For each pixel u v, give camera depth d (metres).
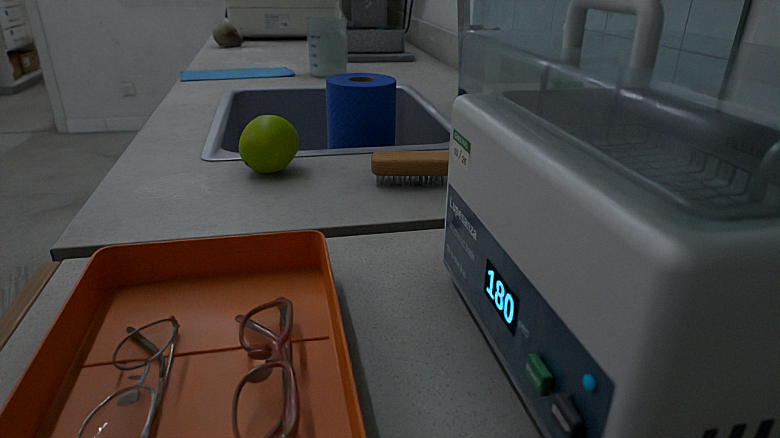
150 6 3.600
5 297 1.960
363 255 0.464
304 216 0.534
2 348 0.348
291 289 0.403
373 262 0.454
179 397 0.302
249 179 0.622
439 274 0.438
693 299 0.173
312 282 0.412
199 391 0.306
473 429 0.292
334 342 0.346
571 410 0.229
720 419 0.203
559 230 0.236
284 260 0.423
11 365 0.332
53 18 3.514
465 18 0.870
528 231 0.266
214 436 0.277
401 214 0.541
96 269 0.377
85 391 0.305
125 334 0.351
